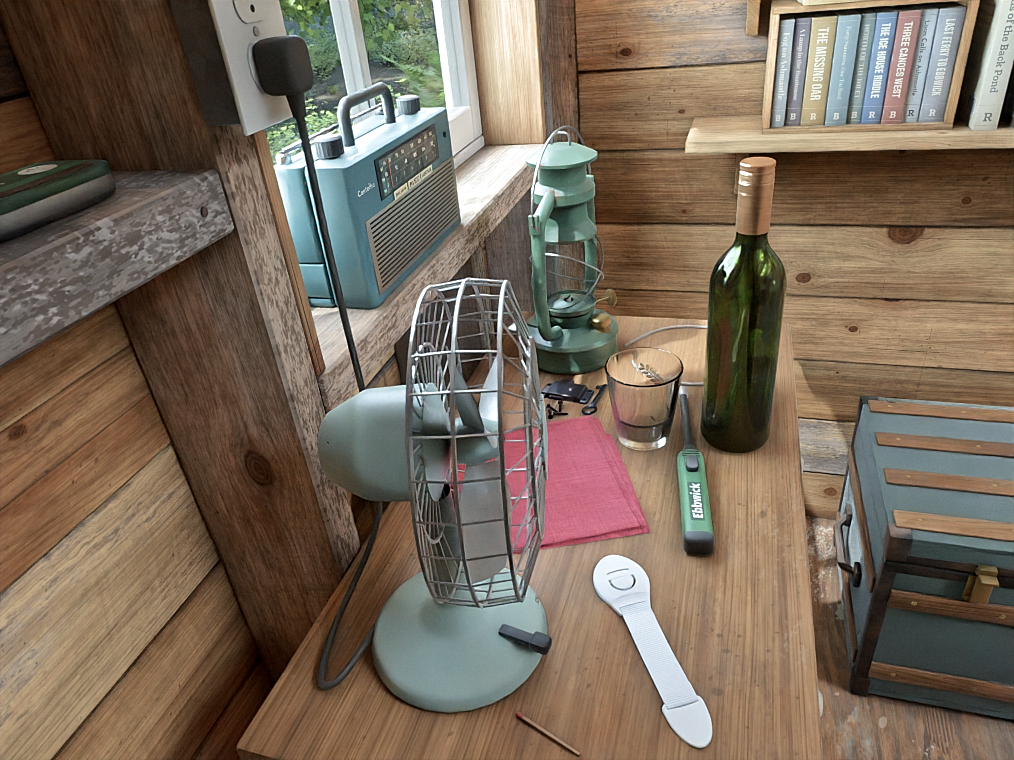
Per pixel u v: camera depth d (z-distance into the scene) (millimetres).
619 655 574
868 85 1193
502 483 388
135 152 502
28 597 536
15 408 514
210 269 538
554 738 516
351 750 527
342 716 552
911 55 1150
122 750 635
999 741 1322
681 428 828
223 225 494
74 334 557
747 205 658
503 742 520
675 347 990
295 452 616
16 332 356
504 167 1176
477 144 1283
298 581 716
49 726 561
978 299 1462
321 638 618
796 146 1225
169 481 667
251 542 706
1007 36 1085
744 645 570
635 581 633
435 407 486
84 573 583
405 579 668
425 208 830
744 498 716
